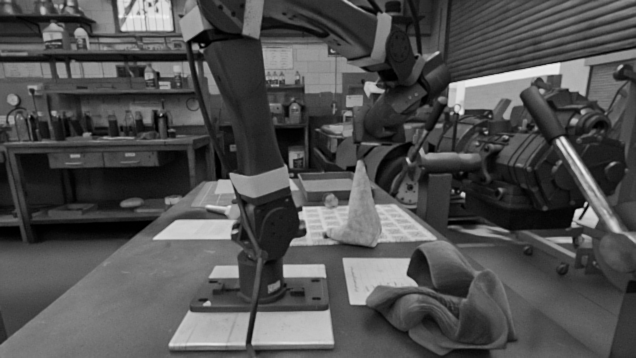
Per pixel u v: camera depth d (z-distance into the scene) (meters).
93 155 2.573
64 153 2.555
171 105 3.087
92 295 0.479
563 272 2.049
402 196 2.693
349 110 5.553
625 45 2.313
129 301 0.462
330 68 5.572
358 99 5.700
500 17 3.633
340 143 2.540
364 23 0.419
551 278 2.028
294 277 0.483
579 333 1.524
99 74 5.353
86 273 2.181
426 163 1.016
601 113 0.987
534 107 0.499
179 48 2.856
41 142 2.511
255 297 0.326
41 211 2.967
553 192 0.864
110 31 5.219
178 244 0.666
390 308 0.405
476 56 4.115
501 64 3.638
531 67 3.198
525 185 0.896
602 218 0.399
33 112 2.505
